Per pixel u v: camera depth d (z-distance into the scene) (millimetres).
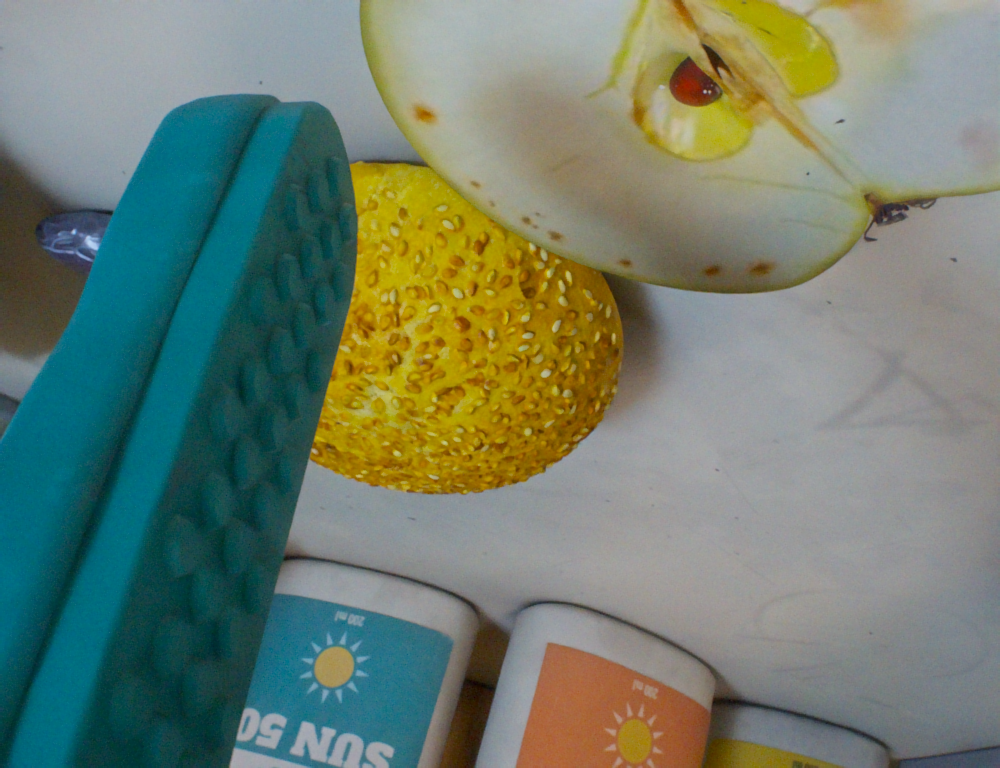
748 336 191
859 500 230
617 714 312
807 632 299
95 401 55
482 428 173
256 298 63
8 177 209
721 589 288
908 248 162
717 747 355
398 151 174
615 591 308
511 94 109
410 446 178
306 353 73
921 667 300
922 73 93
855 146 102
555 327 167
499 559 310
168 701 52
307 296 73
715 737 358
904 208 107
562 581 312
